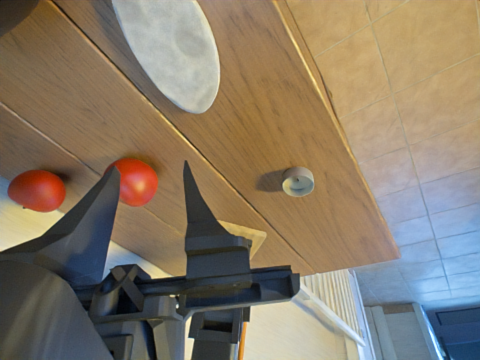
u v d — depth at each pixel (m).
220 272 0.106
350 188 0.305
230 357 0.266
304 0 0.865
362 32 0.914
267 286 0.120
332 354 1.153
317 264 0.447
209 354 0.268
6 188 0.375
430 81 1.008
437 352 2.192
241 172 0.305
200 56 0.204
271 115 0.246
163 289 0.109
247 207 0.352
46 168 0.339
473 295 2.297
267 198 0.334
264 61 0.211
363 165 1.351
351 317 1.157
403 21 0.876
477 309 2.501
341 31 0.919
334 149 0.267
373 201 0.318
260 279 0.123
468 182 1.356
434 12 0.847
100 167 0.326
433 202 1.492
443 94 1.039
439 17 0.855
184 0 0.177
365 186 0.301
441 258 1.910
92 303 0.094
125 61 0.223
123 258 0.488
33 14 0.203
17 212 0.375
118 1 0.182
